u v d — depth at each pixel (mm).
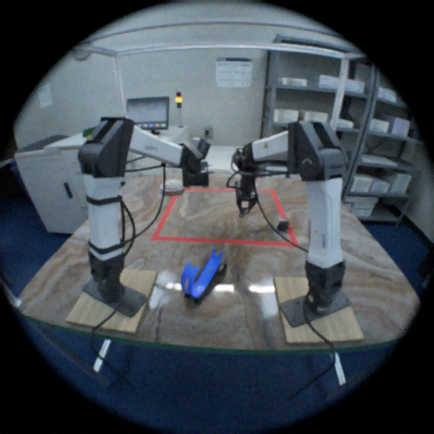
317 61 1731
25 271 1620
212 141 2281
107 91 2015
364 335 435
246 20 591
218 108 2075
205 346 435
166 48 904
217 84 1940
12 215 2469
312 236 440
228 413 867
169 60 1830
